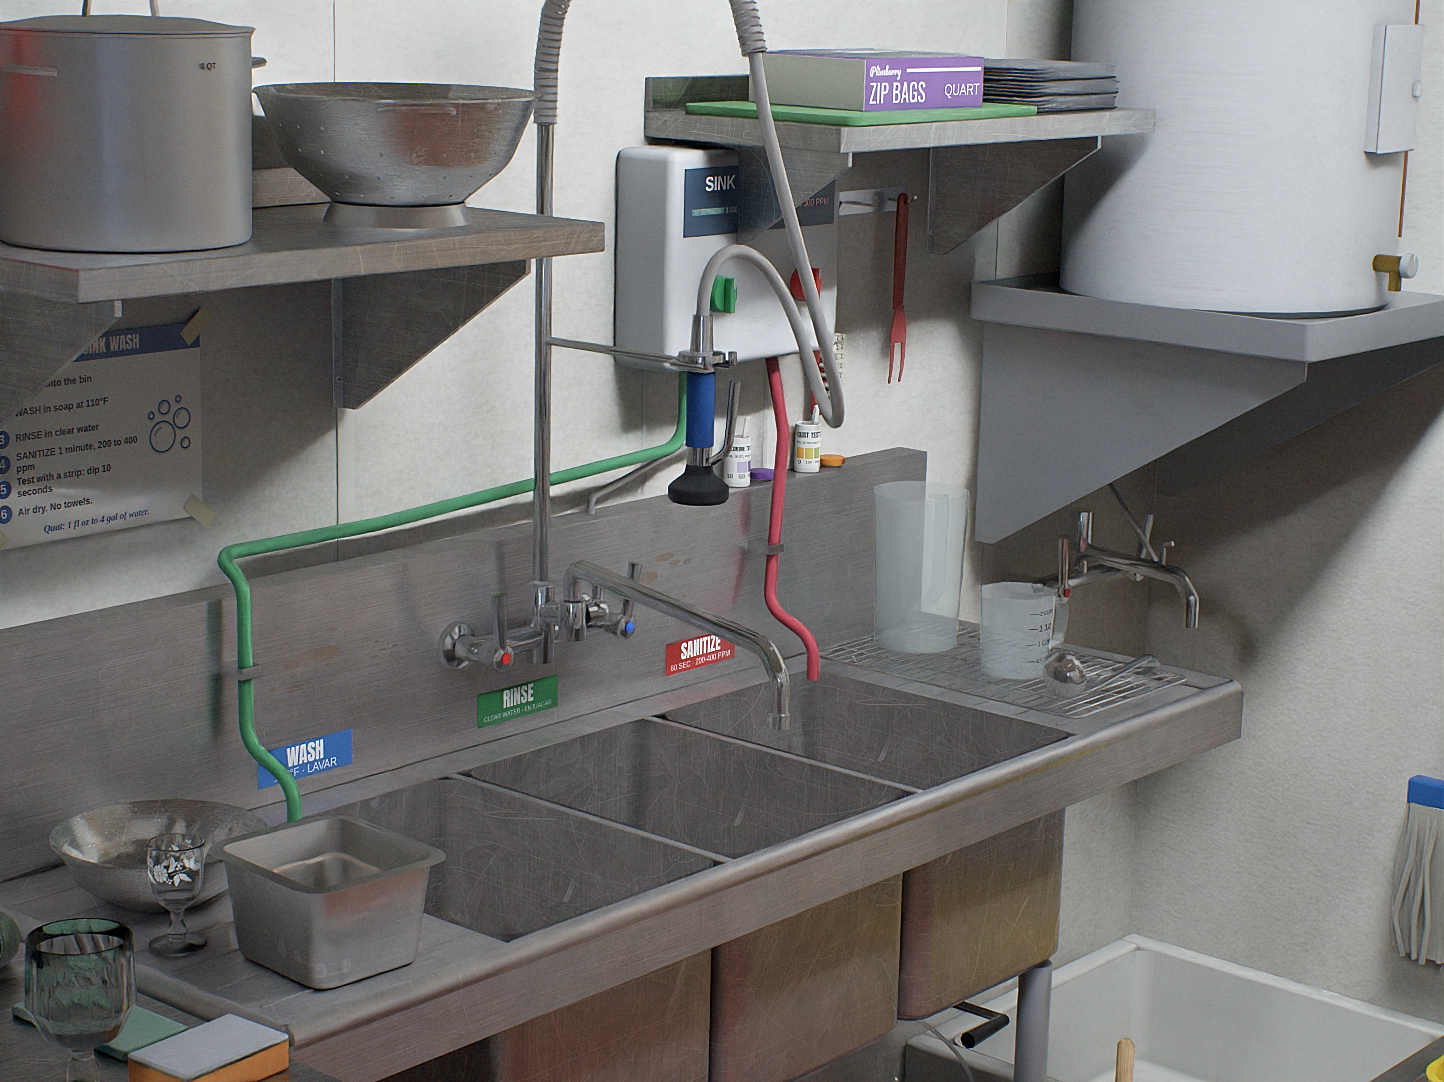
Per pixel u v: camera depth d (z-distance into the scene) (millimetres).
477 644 3005
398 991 2331
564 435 3185
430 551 2998
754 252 2874
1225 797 4222
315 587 2861
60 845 2564
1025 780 3036
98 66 2317
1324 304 3568
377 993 2320
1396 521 3960
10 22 2381
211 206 2389
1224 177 3519
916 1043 3909
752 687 3358
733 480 3388
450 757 3039
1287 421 4009
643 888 2796
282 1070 2177
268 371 2827
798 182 3148
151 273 2301
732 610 3400
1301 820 4139
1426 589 3944
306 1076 2171
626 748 3193
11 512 2602
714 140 3136
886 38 3531
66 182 2342
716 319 3218
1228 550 4153
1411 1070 3848
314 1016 2268
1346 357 3930
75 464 2650
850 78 3118
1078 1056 4219
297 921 2353
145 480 2718
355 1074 2302
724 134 3125
